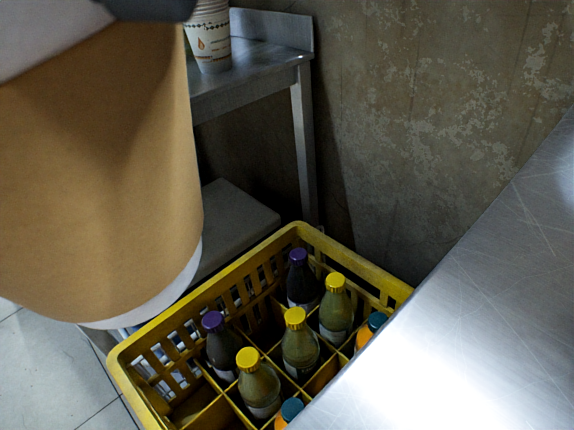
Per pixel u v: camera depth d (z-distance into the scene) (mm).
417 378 127
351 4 516
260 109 840
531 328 138
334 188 792
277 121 816
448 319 144
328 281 578
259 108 841
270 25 638
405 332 141
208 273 770
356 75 583
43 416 894
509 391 120
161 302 83
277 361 663
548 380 121
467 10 405
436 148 547
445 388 123
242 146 1003
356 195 749
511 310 145
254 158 989
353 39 549
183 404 665
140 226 55
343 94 627
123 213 50
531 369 125
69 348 1065
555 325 138
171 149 54
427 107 520
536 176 216
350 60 575
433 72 483
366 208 748
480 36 411
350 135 668
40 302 57
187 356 609
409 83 520
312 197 803
